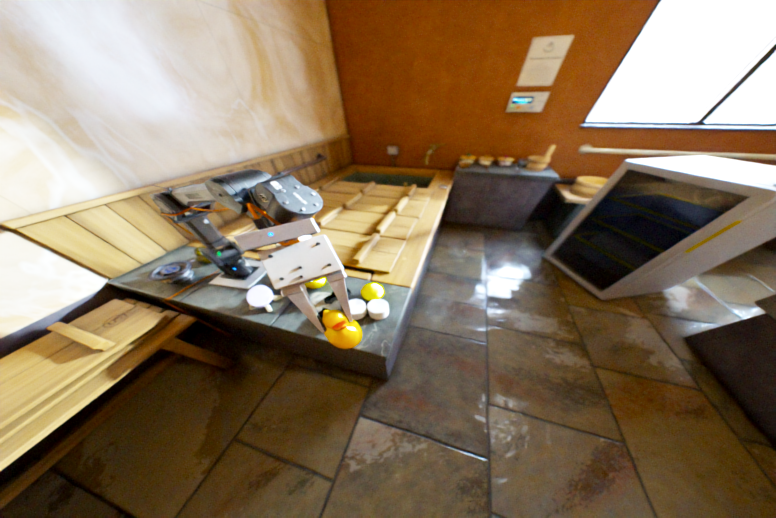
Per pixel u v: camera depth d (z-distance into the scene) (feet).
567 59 4.069
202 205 1.518
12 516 1.933
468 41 4.222
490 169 5.249
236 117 3.281
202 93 2.810
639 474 2.128
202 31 2.654
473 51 4.311
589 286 4.114
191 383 2.840
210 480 2.112
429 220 3.607
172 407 2.618
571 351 3.170
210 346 3.272
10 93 1.671
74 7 1.829
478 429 2.427
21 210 1.835
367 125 5.953
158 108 2.461
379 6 4.171
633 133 4.639
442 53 4.450
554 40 3.929
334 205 4.060
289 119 4.218
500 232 6.068
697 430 2.408
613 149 4.791
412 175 6.322
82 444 2.337
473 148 5.702
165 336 2.144
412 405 2.622
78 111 1.974
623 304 3.899
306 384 2.824
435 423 2.473
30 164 1.821
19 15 1.630
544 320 3.622
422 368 2.983
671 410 2.564
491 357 3.106
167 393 2.744
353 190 4.743
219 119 3.071
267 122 3.789
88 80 1.983
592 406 2.602
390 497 2.012
